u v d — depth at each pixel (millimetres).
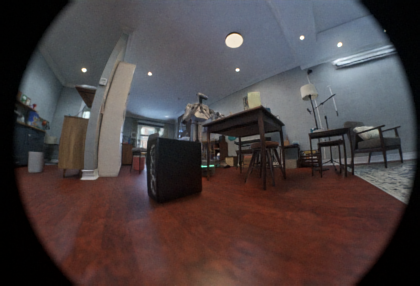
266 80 2864
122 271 144
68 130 823
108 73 1158
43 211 198
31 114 839
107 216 367
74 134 877
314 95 1576
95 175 1028
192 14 1252
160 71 2605
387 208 183
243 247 276
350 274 82
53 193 373
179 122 5805
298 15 986
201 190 928
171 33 1570
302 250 208
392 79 717
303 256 186
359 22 671
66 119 805
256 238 313
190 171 864
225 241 314
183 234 351
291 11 958
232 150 3622
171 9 1117
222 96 4090
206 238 334
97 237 224
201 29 1558
